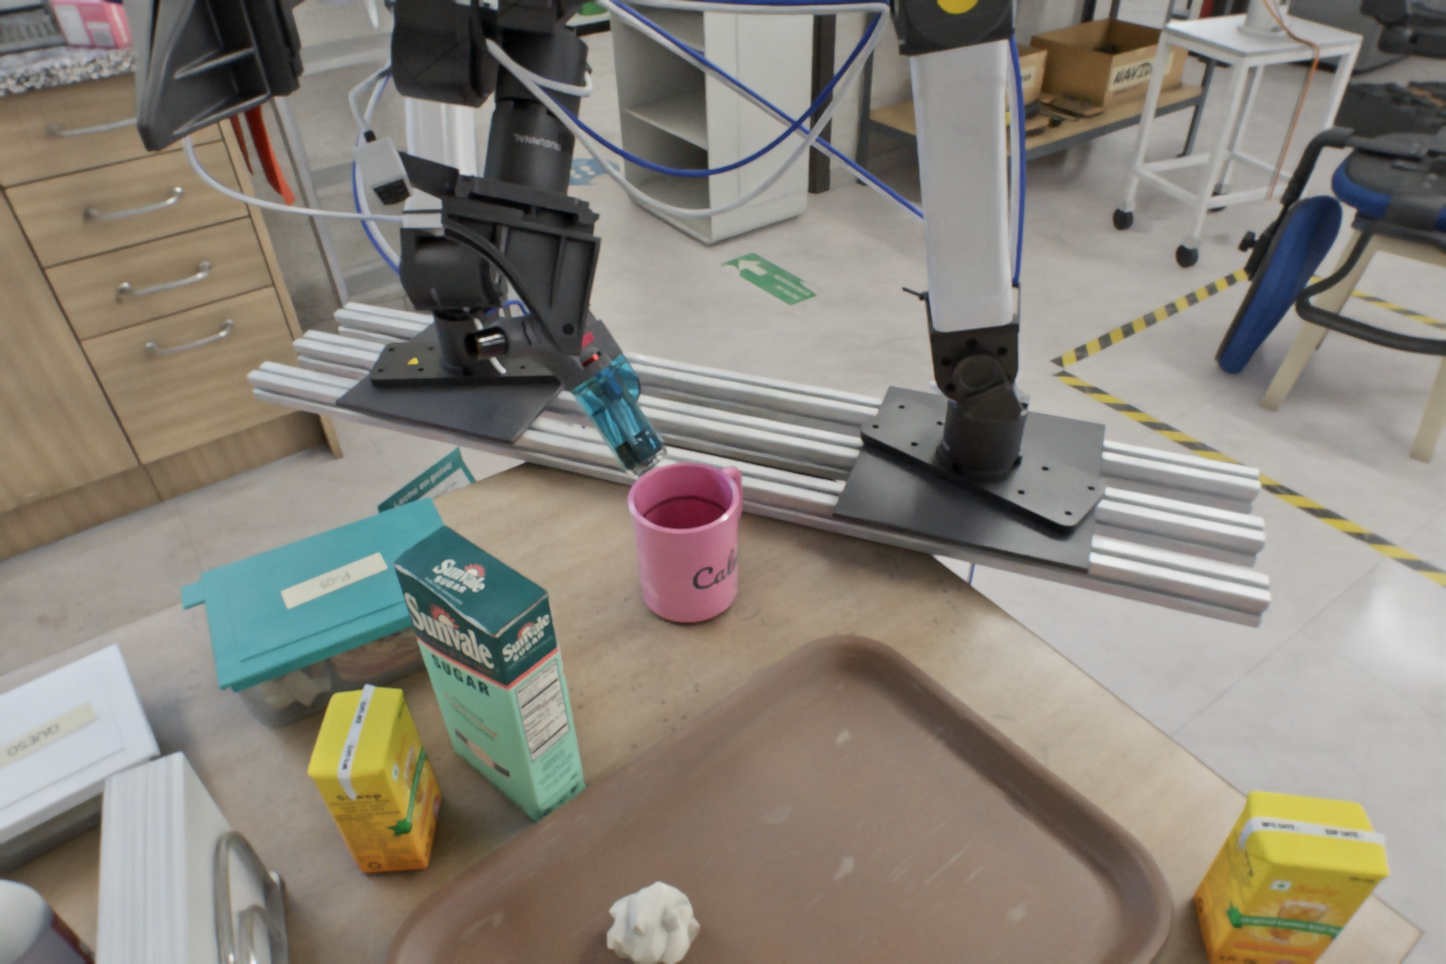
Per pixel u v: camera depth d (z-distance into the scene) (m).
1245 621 0.689
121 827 0.443
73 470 1.801
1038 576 0.734
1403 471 1.996
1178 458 0.804
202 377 1.857
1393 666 1.587
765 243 2.957
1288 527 1.868
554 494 0.835
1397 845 1.333
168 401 1.842
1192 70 4.331
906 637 0.694
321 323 2.477
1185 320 2.520
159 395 1.826
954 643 0.689
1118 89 3.137
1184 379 2.295
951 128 0.600
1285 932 0.475
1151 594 0.706
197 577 1.834
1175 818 0.574
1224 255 2.821
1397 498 1.928
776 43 2.664
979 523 0.736
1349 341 2.418
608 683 0.668
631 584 0.745
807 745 0.619
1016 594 1.744
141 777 0.465
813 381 2.328
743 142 2.770
